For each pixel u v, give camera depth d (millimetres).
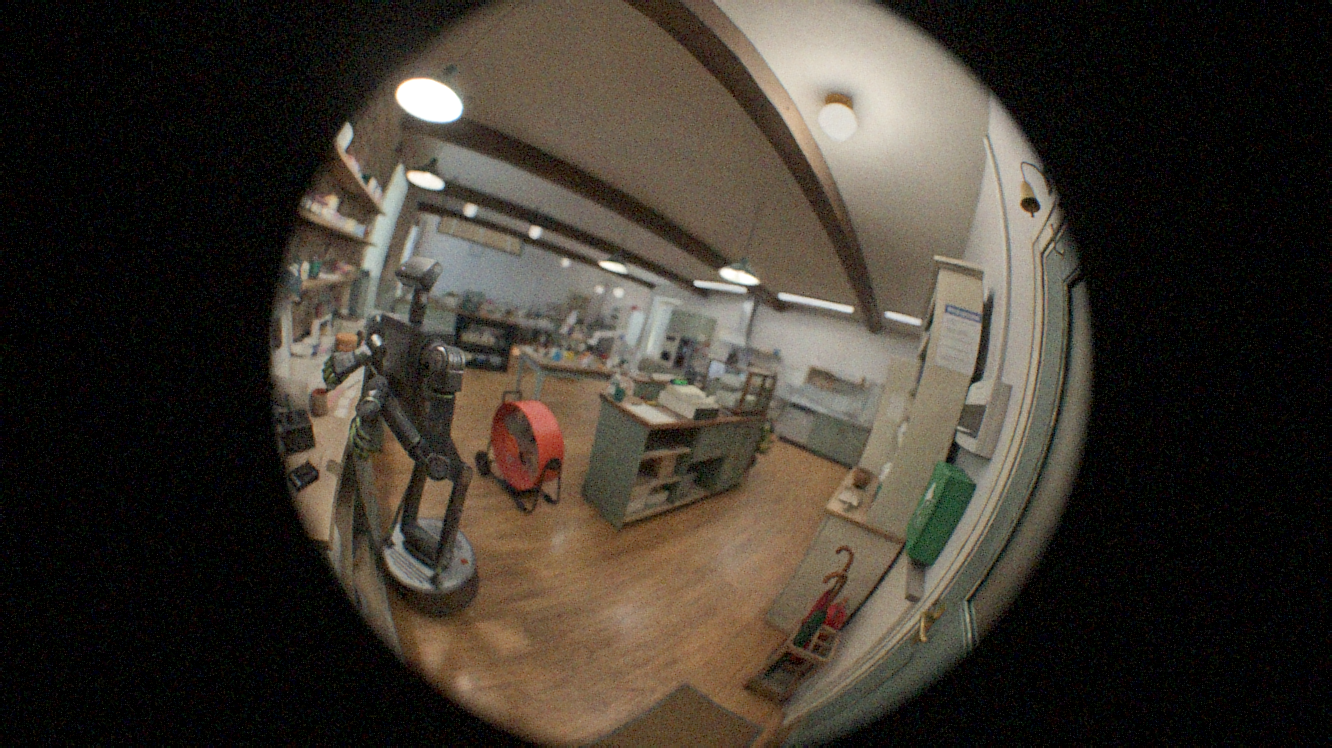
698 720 562
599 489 2143
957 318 957
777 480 3740
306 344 616
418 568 702
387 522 962
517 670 609
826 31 560
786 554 2079
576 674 713
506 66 1001
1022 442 374
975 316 891
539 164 2310
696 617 1280
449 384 674
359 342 1060
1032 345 404
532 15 594
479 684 433
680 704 653
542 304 9979
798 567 1279
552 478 1919
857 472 1615
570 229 5008
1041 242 317
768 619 1290
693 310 8659
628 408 2023
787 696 698
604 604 1225
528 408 1864
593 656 851
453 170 2729
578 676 705
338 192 701
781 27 631
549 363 3171
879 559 1016
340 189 710
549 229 4719
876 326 4770
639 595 1371
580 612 1112
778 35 687
